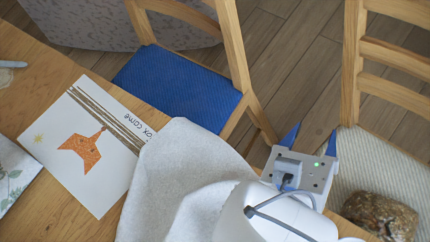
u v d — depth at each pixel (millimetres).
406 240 1258
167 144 1224
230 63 1522
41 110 1347
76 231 1183
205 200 1105
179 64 1689
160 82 1673
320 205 853
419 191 1359
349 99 1380
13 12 2594
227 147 1192
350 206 1309
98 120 1297
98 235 1168
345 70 1305
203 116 1587
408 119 1934
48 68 1401
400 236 1253
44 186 1250
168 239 1091
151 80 1683
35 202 1237
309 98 2055
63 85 1366
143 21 1681
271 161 898
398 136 1915
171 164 1203
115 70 2311
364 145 1444
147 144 1236
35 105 1358
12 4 2619
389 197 1369
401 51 1174
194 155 1200
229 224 650
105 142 1266
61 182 1244
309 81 2087
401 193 1367
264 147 2007
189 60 1706
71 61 1395
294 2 2264
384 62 1232
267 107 2077
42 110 1347
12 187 1227
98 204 1200
